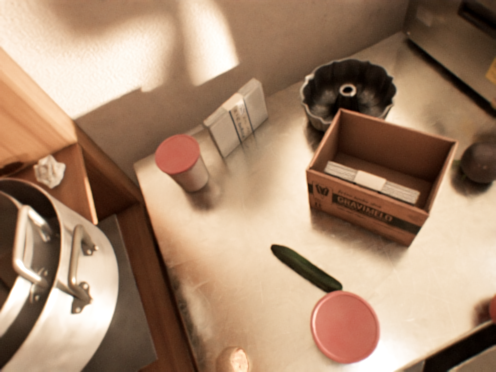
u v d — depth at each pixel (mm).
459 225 801
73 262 534
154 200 1016
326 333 631
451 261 767
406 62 1077
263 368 739
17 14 754
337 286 757
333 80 1062
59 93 932
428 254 784
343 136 889
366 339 613
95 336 638
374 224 793
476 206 815
